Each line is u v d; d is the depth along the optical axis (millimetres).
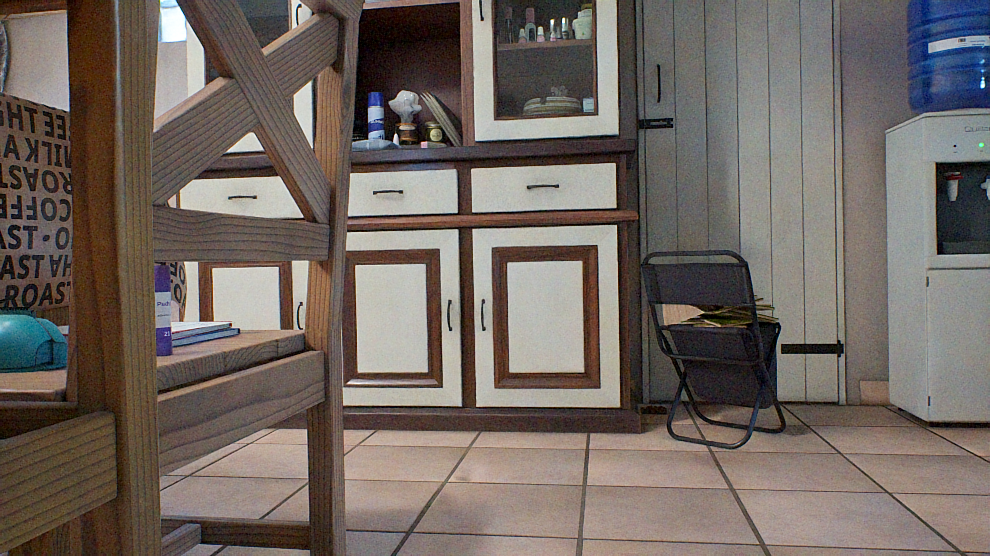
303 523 961
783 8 2632
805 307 2637
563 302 2309
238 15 689
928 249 2235
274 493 1749
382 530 1495
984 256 2212
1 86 3914
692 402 2346
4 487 358
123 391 441
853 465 1885
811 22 2618
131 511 444
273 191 2442
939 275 2231
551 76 2747
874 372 2617
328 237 923
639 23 2707
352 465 1977
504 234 2330
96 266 442
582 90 2731
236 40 688
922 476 1774
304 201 861
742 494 1668
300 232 844
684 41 2684
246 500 1701
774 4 2636
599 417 2281
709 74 2673
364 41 2821
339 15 903
